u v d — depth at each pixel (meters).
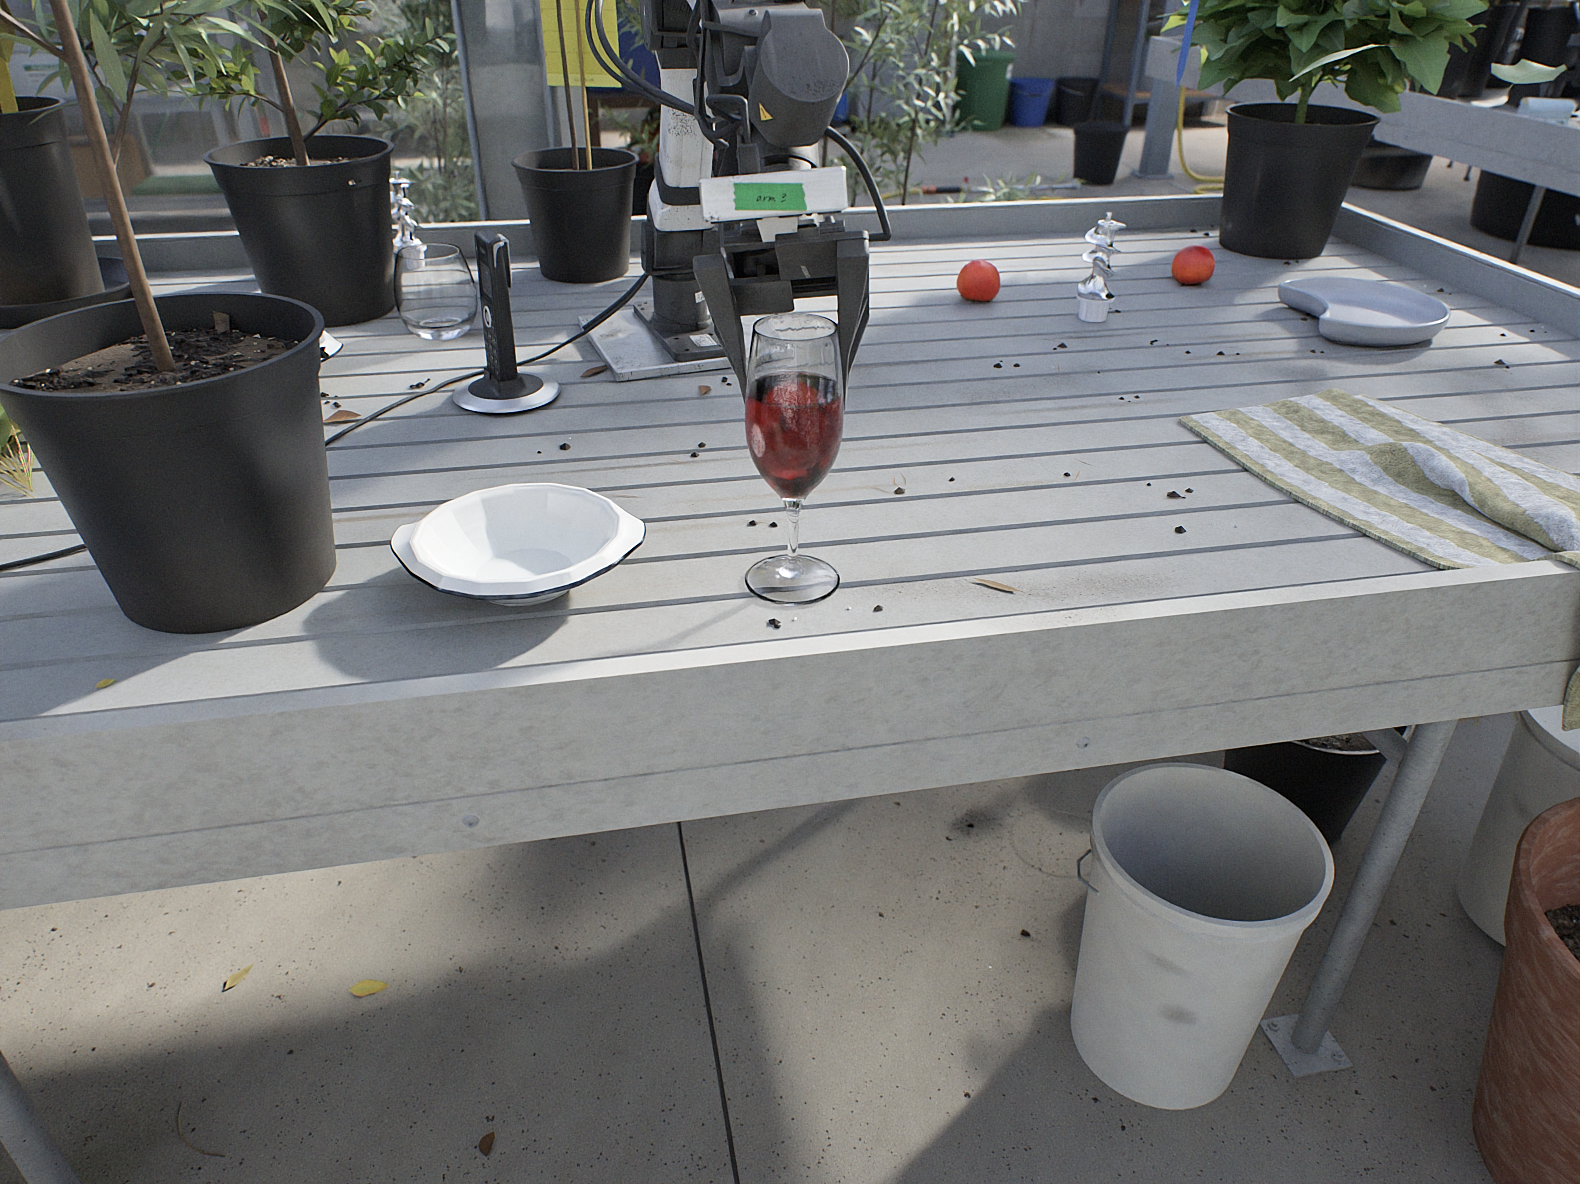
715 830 1.679
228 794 0.654
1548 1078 1.086
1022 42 7.040
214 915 1.531
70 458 0.688
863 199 5.301
